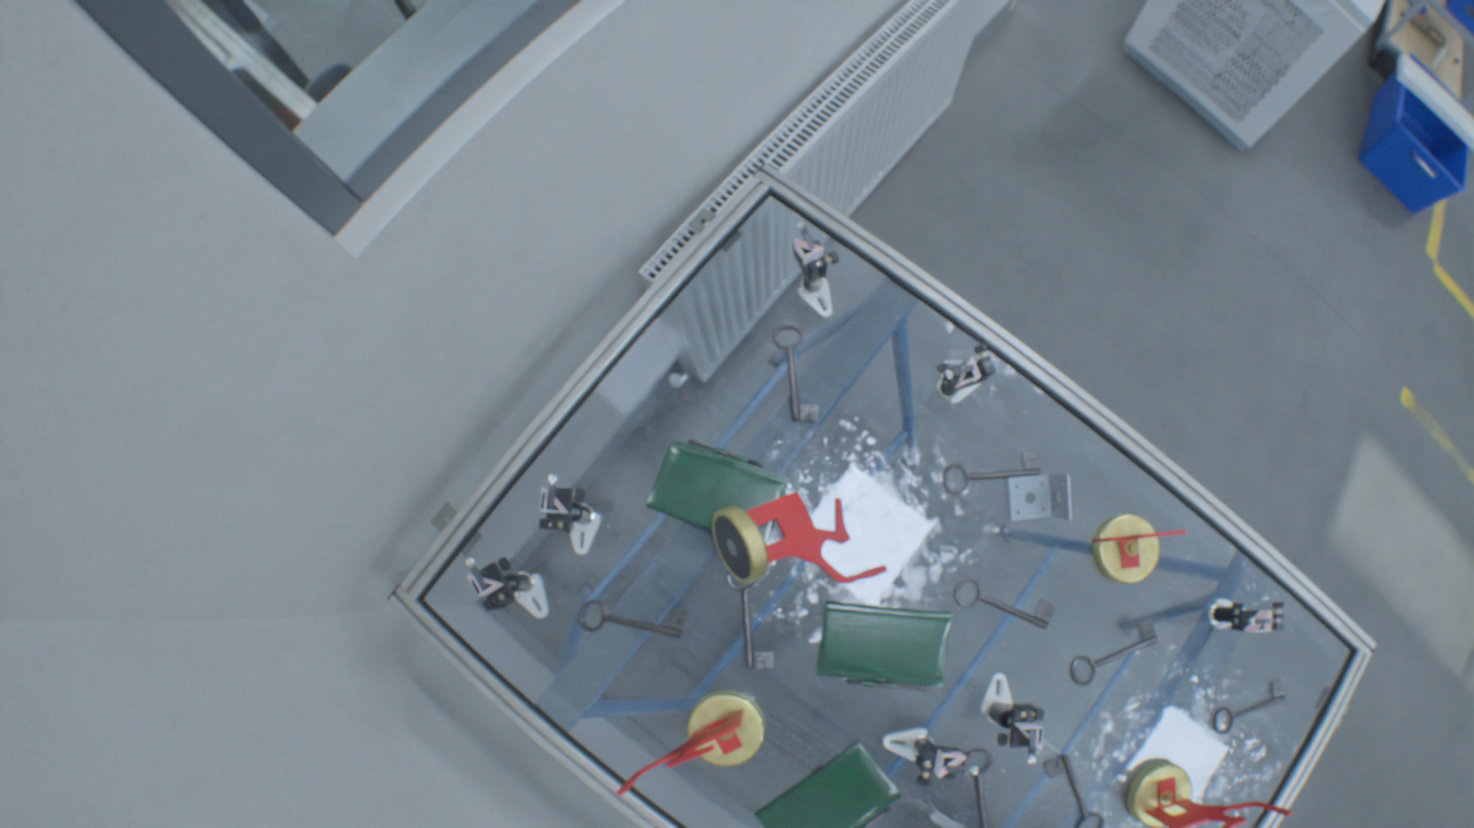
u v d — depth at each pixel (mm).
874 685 855
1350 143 2022
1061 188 1914
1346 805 1473
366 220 602
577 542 891
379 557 990
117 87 282
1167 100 2015
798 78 1166
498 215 747
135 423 443
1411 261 1910
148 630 552
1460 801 1439
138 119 311
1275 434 1747
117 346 391
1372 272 1890
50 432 356
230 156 400
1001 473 918
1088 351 1794
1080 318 1816
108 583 482
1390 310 1858
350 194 580
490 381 975
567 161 790
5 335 284
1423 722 1524
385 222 601
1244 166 1964
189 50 341
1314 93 2071
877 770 827
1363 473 1721
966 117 1966
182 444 509
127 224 348
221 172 401
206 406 516
